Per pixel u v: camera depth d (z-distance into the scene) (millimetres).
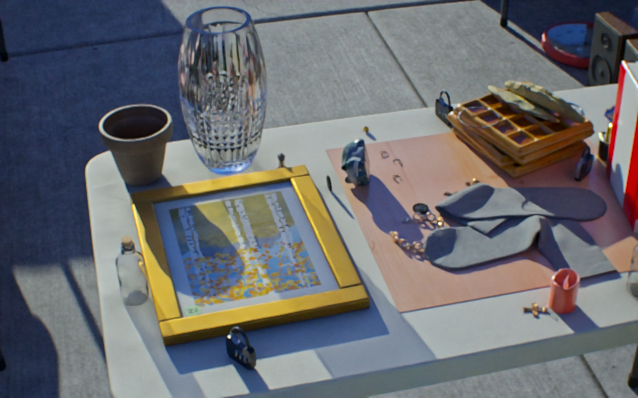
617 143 1621
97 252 1548
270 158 1745
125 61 3614
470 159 1735
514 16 3867
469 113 1733
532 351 1391
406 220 1597
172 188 1647
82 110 3350
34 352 2448
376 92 3413
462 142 1777
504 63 3569
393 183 1681
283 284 1467
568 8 3928
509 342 1383
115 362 1360
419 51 3641
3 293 2622
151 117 1699
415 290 1470
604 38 3269
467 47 3665
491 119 1727
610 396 2323
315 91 3422
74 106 3372
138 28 3821
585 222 1592
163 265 1493
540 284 1476
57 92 3449
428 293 1465
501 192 1651
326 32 3766
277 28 3797
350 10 3921
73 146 3177
